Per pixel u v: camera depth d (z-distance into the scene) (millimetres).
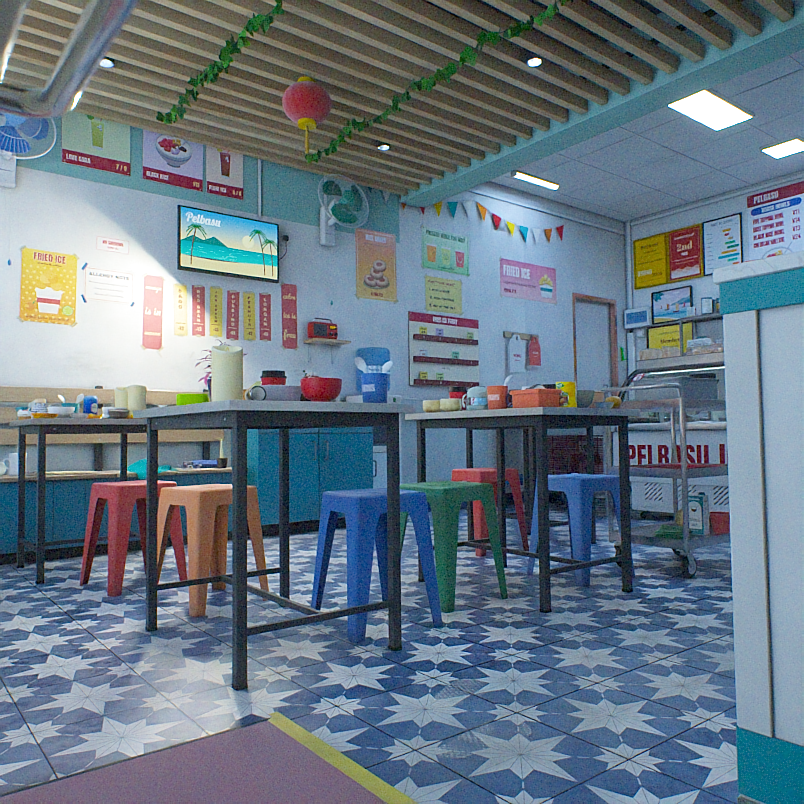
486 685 1784
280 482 2657
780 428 1012
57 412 3288
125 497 2925
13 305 4004
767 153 5816
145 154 4504
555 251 7001
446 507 2576
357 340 5468
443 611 2520
